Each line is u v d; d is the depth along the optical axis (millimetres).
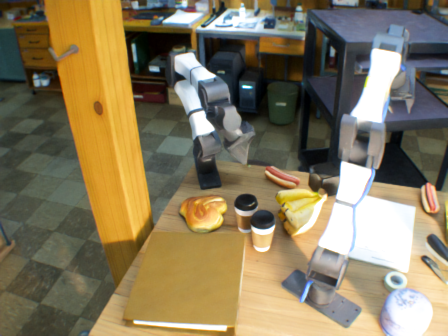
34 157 2926
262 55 3613
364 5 3071
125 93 998
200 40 2923
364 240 1134
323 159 2464
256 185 1373
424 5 2985
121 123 1001
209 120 1208
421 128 1876
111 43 900
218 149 1358
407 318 832
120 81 966
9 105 3701
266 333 910
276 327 923
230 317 900
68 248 2161
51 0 816
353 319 917
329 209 1262
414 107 1977
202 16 3057
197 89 1221
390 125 1847
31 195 2550
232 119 1148
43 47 3514
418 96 2081
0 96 3892
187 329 922
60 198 2522
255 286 1027
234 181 1395
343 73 1677
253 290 1016
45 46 3502
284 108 3118
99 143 995
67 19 831
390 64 870
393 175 2310
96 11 823
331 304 957
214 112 1190
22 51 3603
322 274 951
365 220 1202
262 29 2811
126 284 1037
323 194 1152
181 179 2664
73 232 2265
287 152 2895
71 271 2024
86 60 875
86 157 1034
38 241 2203
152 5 3292
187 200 1250
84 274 2009
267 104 3519
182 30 2875
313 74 3414
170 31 2904
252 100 3135
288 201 1189
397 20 1925
